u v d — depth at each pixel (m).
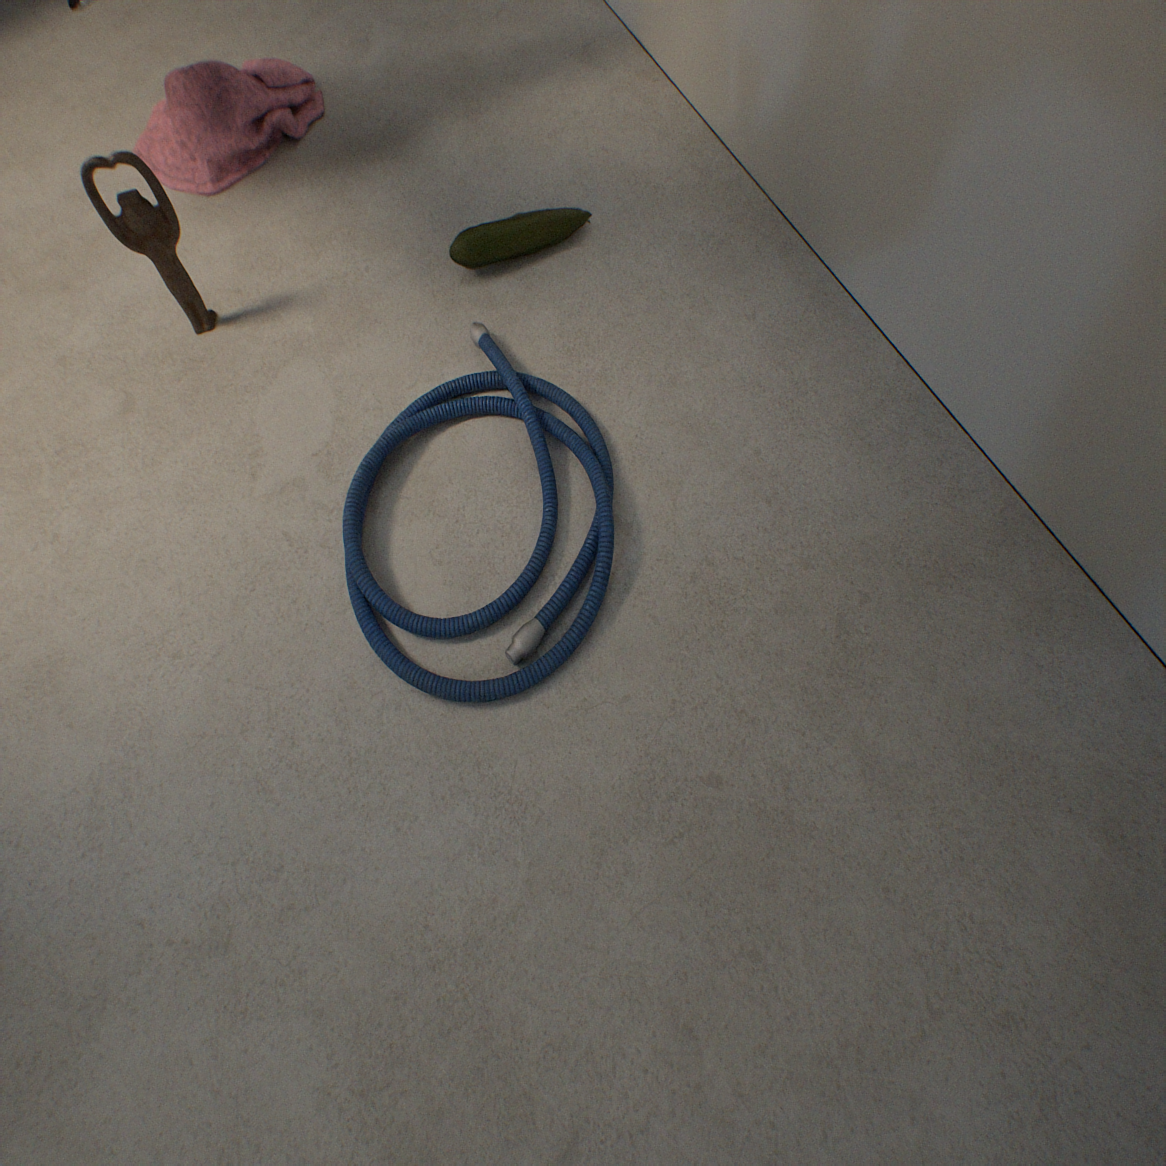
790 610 0.460
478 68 0.808
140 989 0.362
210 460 0.533
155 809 0.406
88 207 0.692
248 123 0.693
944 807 0.397
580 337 0.590
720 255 0.638
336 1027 0.352
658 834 0.393
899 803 0.399
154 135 0.727
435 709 0.432
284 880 0.386
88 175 0.478
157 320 0.610
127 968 0.367
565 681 0.440
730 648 0.448
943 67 0.456
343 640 0.457
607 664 0.445
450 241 0.656
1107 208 0.386
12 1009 0.359
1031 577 0.468
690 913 0.373
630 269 0.631
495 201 0.685
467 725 0.427
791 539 0.487
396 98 0.780
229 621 0.465
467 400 0.539
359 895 0.381
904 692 0.431
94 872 0.390
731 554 0.483
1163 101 0.347
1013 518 0.492
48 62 0.831
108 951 0.371
